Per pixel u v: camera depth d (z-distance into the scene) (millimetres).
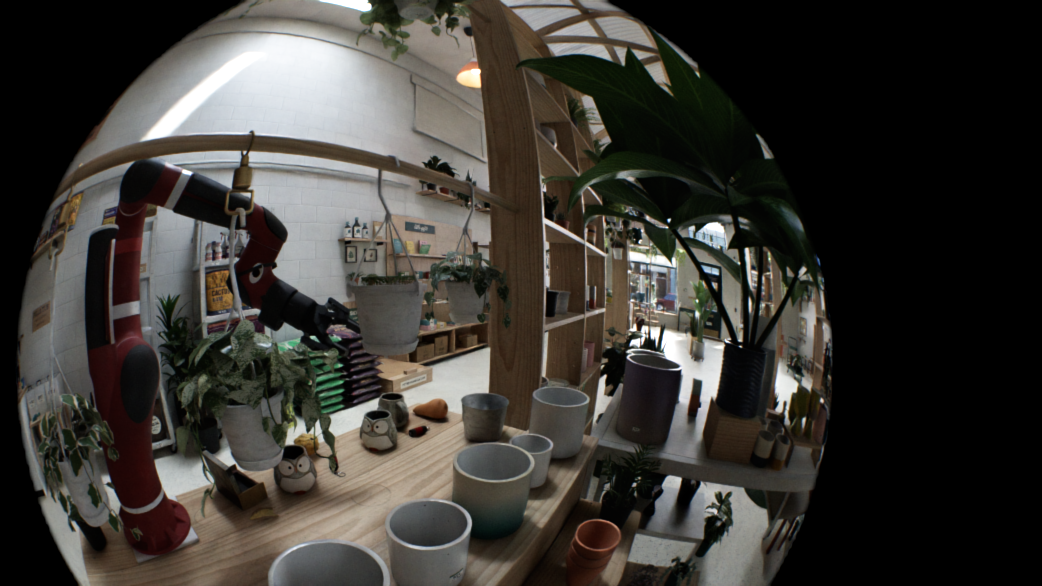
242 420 408
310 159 3075
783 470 422
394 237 4273
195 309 2405
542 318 1031
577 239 1287
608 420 1042
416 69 3805
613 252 3071
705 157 371
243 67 1858
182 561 409
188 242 2300
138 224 481
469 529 388
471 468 580
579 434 722
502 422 965
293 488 693
